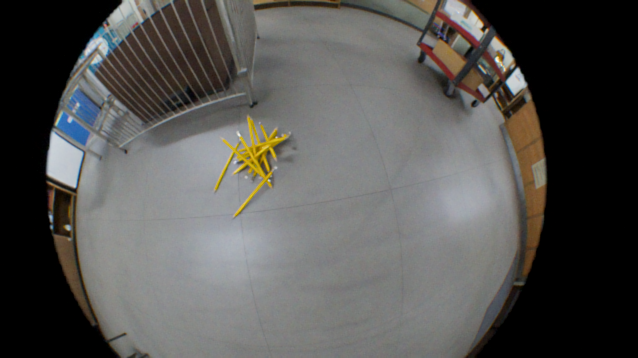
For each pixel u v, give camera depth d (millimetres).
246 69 344
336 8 1043
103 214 375
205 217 397
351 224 392
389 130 475
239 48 278
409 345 238
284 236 385
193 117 500
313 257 370
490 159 463
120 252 333
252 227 391
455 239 357
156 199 409
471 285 273
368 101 511
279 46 636
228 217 398
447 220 380
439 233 370
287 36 682
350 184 422
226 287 341
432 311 279
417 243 367
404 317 292
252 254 371
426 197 407
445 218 383
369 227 388
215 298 328
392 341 262
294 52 611
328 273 357
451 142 475
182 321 285
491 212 367
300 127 472
